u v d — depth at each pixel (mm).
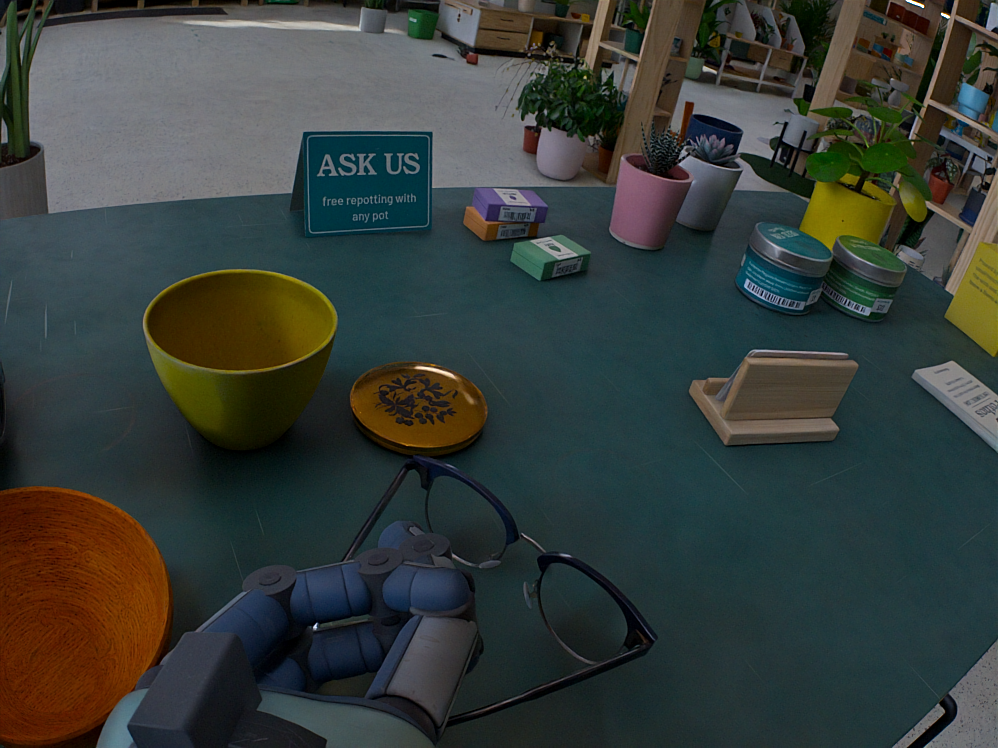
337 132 576
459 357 486
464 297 556
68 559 260
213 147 3207
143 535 248
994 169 2092
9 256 481
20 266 472
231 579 303
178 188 2753
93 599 258
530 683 291
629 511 392
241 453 369
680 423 472
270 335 403
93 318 439
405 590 204
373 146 596
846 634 341
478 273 595
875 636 342
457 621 199
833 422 489
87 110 3448
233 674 132
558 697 287
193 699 118
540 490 393
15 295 441
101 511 256
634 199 681
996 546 422
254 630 187
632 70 7481
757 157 5171
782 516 412
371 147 596
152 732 110
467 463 400
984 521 443
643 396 491
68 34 5200
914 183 778
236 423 338
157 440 363
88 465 336
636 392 493
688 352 555
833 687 311
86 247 513
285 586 201
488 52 6471
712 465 441
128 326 440
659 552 370
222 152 3168
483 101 4829
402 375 434
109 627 252
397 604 206
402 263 584
